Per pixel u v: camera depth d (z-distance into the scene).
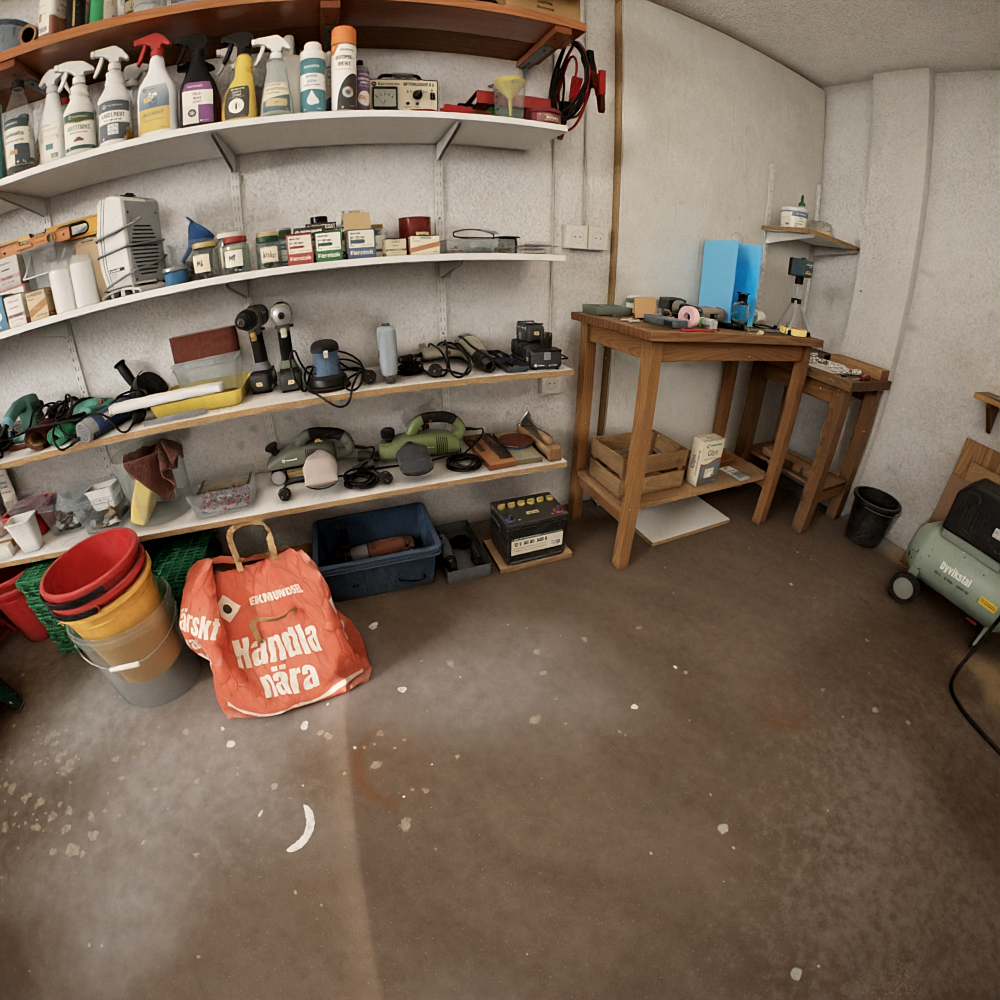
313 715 1.029
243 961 0.494
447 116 0.888
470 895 0.666
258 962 0.499
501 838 0.775
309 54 0.707
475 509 1.829
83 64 0.517
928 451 1.424
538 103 1.009
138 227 0.792
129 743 0.862
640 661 1.199
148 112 0.644
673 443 1.625
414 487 1.332
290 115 0.768
